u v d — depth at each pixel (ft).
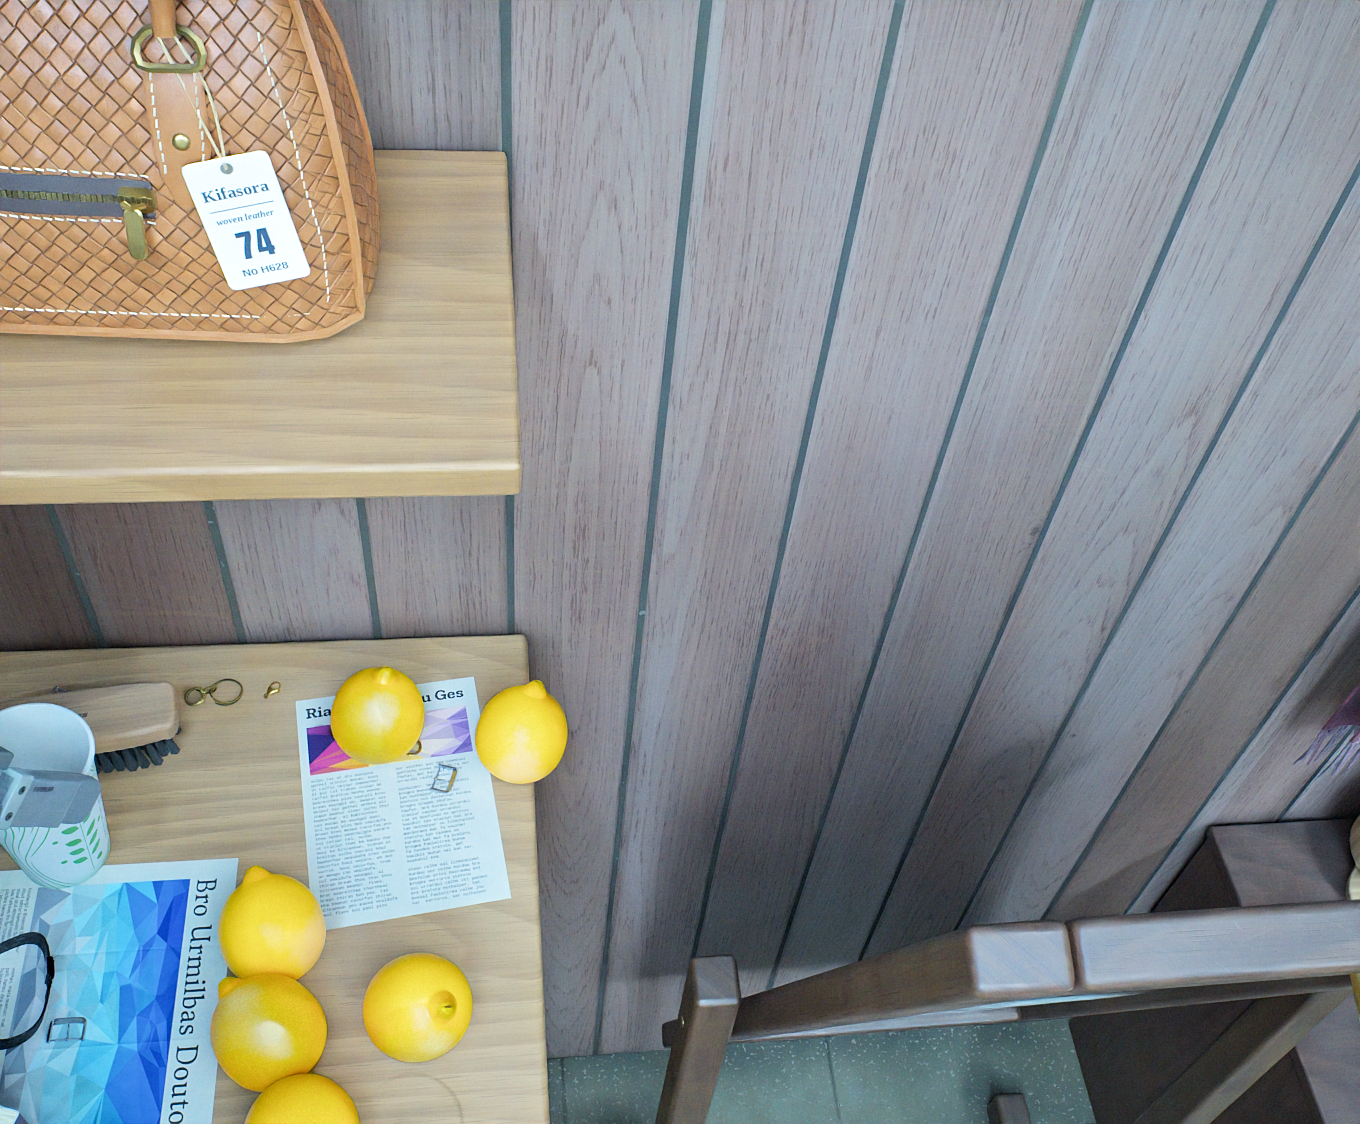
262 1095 2.567
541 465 3.051
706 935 4.970
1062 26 2.376
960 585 3.554
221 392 1.994
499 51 2.300
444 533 3.184
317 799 3.135
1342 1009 4.340
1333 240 2.811
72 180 1.813
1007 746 4.197
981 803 4.451
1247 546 3.564
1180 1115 4.108
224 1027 2.615
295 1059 2.620
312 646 3.397
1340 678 4.113
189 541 3.110
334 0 2.199
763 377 2.925
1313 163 2.659
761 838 4.464
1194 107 2.531
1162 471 3.302
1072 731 4.171
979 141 2.535
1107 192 2.656
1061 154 2.577
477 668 3.402
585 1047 5.648
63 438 1.910
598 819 4.257
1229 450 3.270
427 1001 2.653
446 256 2.231
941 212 2.648
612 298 2.719
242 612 3.321
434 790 3.167
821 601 3.540
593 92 2.374
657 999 5.358
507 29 2.274
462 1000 2.700
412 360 2.072
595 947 4.944
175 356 2.031
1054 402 3.080
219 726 3.232
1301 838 4.722
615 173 2.502
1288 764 4.483
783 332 2.836
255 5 1.747
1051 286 2.820
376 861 3.053
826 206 2.609
